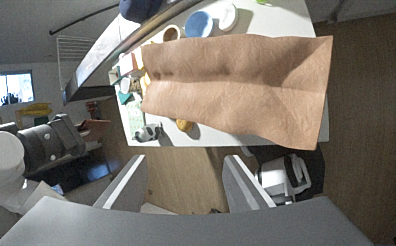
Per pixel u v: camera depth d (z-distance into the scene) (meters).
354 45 0.644
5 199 0.141
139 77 0.696
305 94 0.181
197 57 0.246
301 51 0.164
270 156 0.995
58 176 5.447
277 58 0.184
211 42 0.224
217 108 0.246
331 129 0.854
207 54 0.236
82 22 1.528
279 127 0.198
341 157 0.837
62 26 1.416
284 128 0.195
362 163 0.746
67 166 5.895
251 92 0.220
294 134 0.189
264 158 1.023
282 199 0.419
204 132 0.571
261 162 1.041
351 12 0.498
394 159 0.598
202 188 1.644
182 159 1.704
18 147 0.151
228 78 0.239
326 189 0.929
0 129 0.153
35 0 0.850
